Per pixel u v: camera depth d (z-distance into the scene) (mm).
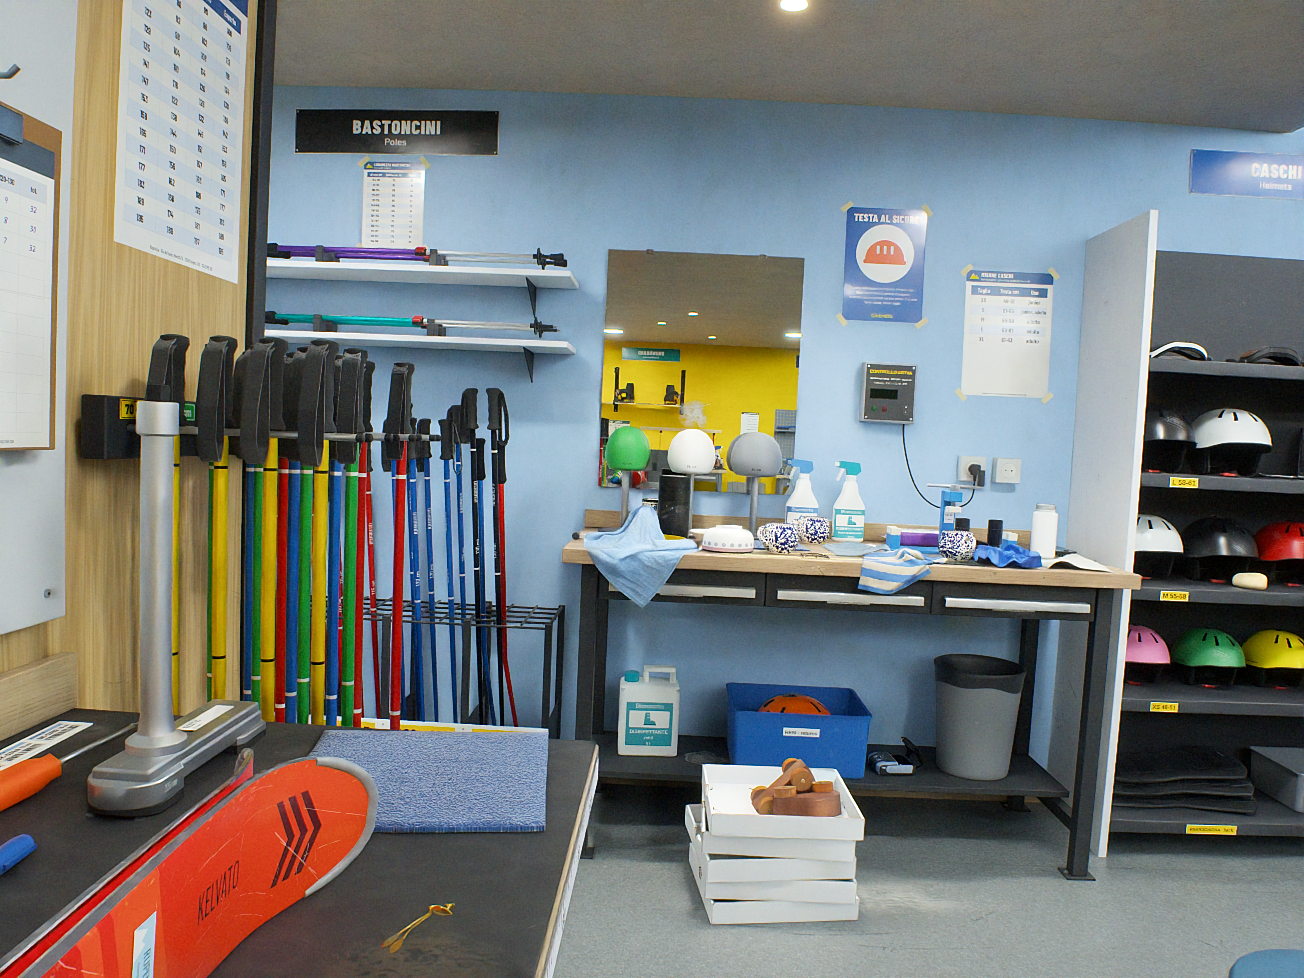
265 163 1367
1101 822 2719
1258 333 3025
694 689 3149
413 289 3081
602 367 3086
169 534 737
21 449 825
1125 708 2698
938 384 3067
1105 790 2711
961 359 3061
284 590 1325
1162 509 3069
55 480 909
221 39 1204
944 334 3057
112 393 1039
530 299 2980
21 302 813
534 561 3132
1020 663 3068
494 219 3061
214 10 1180
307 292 3089
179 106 1115
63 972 356
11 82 810
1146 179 3010
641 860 2600
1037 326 3048
